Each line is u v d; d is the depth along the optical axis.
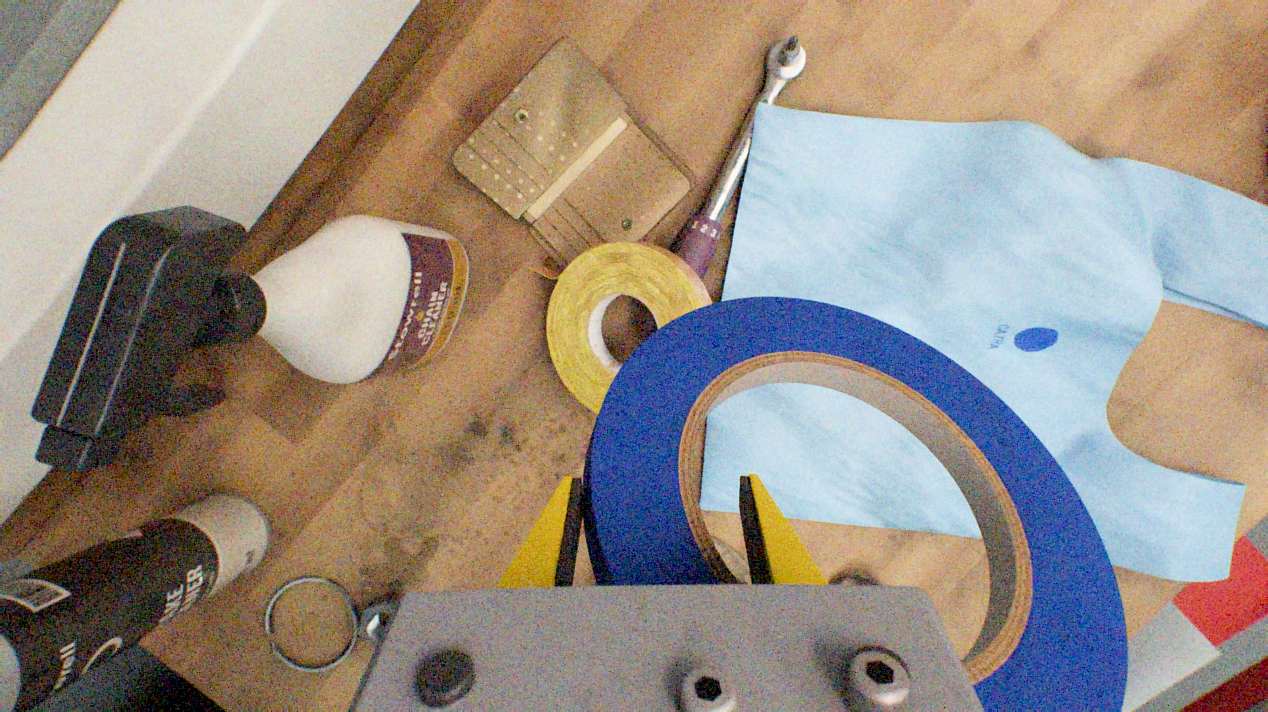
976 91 0.493
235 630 0.562
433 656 0.087
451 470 0.541
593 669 0.085
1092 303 0.458
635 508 0.153
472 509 0.542
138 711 1.332
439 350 0.520
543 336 0.527
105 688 1.072
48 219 0.345
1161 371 0.500
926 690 0.083
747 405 0.517
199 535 0.496
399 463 0.543
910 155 0.495
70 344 0.266
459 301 0.513
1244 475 0.502
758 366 0.187
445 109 0.518
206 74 0.335
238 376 0.546
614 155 0.506
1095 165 0.472
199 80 0.335
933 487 0.505
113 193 0.342
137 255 0.264
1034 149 0.468
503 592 0.096
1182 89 0.485
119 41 0.336
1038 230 0.458
